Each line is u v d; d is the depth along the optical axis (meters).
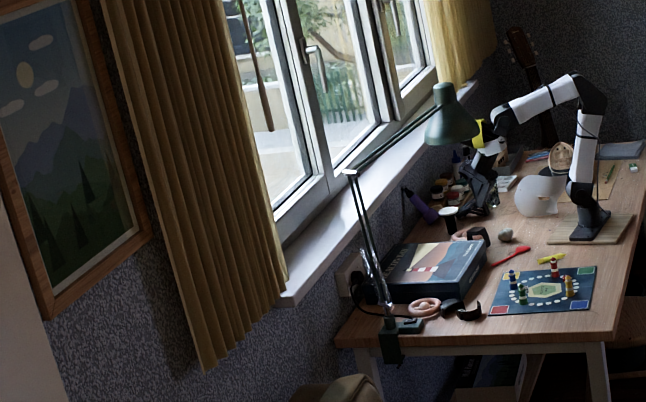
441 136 2.626
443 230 3.207
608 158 3.495
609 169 3.397
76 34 1.786
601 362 2.452
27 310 1.598
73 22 1.781
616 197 3.159
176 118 1.983
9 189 1.586
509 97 4.507
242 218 2.161
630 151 3.498
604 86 4.345
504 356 3.412
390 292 2.764
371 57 3.384
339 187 3.014
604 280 2.639
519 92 4.484
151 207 1.975
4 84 1.607
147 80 1.886
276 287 2.283
